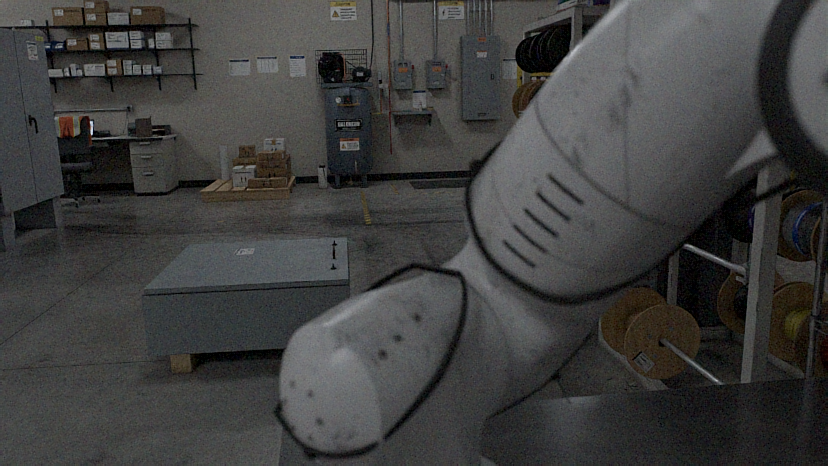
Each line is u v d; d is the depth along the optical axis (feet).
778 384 3.837
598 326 11.479
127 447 7.886
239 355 10.600
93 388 9.524
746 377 6.703
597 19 15.325
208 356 10.591
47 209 21.461
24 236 20.403
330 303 9.986
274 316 9.944
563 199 1.080
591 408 3.607
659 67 0.949
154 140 27.627
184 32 29.121
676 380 9.302
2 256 17.828
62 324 12.284
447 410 1.314
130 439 8.070
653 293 9.368
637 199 1.031
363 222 21.249
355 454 1.238
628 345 8.618
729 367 9.684
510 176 1.157
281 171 26.687
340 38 29.796
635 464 3.062
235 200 26.178
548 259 1.138
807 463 3.035
